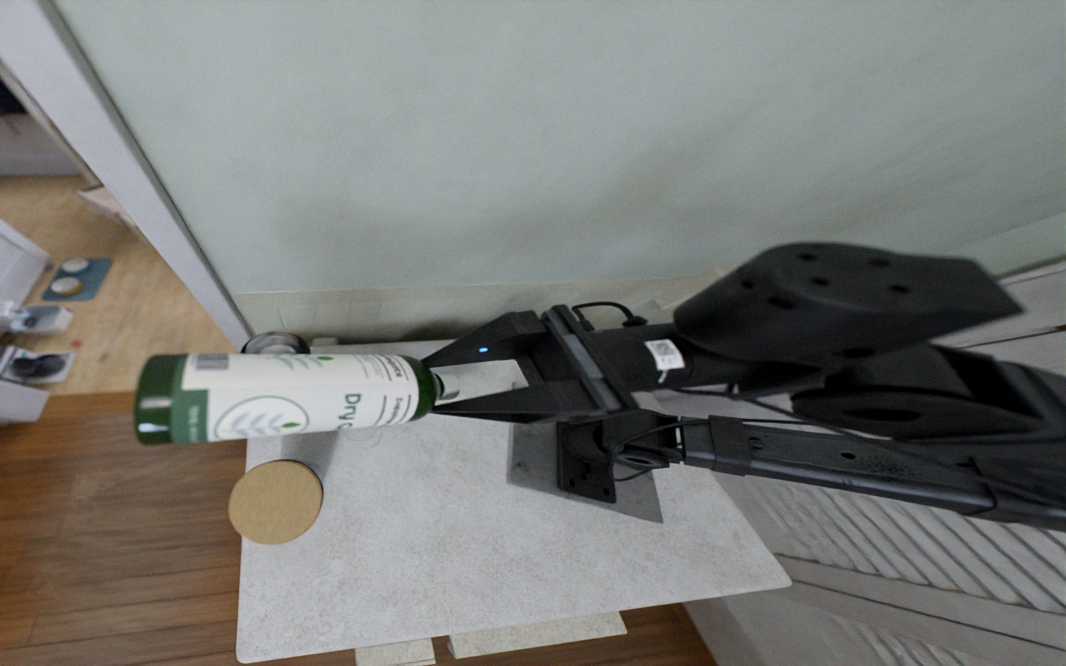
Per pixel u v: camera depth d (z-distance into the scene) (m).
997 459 0.172
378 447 0.464
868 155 0.317
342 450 0.459
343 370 0.206
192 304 1.618
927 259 0.134
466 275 0.476
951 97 0.265
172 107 0.224
